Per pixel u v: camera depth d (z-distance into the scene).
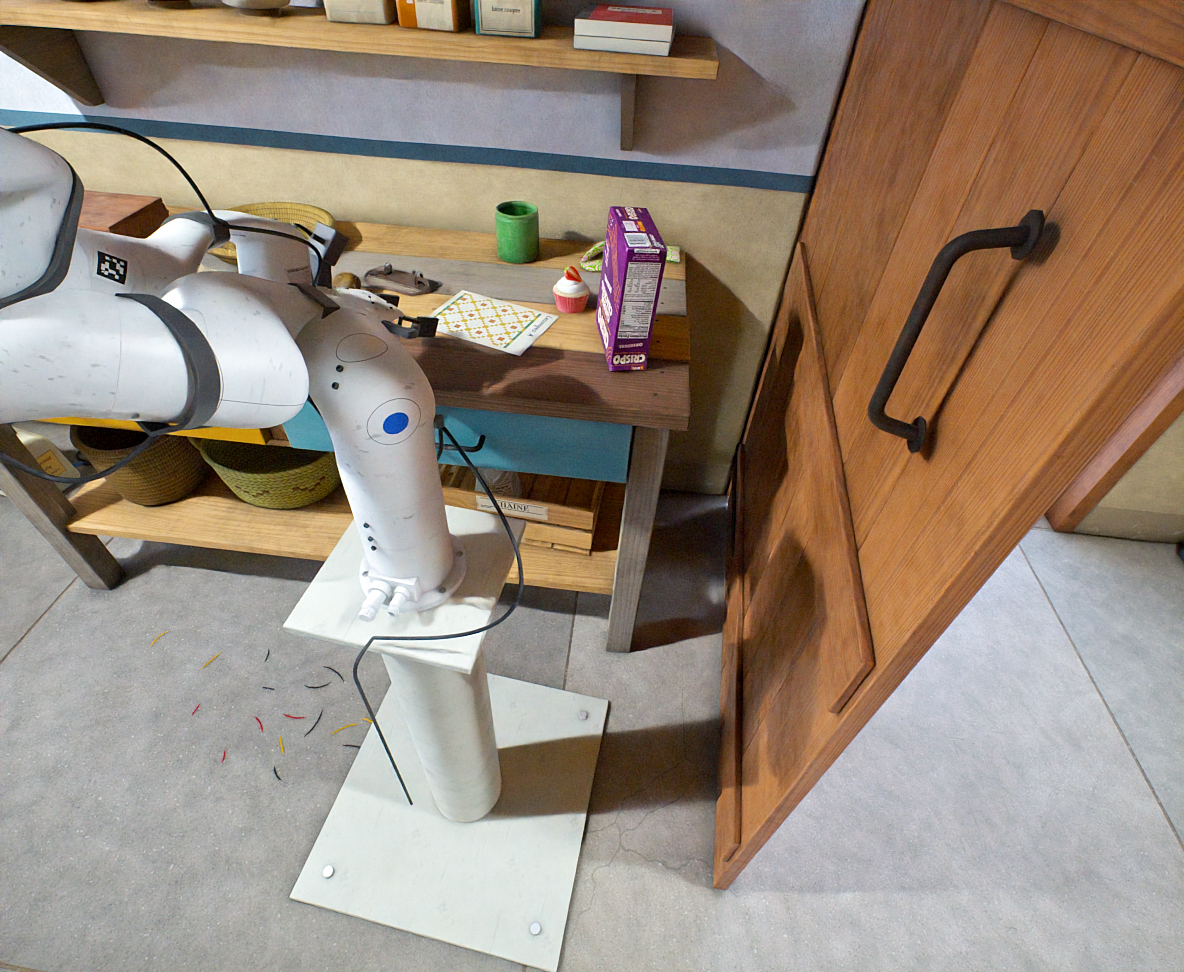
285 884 1.117
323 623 0.676
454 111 1.239
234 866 1.134
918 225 0.657
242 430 1.082
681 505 1.865
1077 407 0.356
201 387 0.413
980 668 1.504
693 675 1.457
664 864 1.167
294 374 0.466
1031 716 1.420
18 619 1.482
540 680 1.430
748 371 1.589
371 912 1.082
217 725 1.319
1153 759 1.360
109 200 1.213
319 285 0.799
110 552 1.639
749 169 1.255
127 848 1.148
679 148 1.243
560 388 0.963
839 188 1.060
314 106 1.260
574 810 1.218
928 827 1.236
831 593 0.698
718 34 1.105
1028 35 0.489
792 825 1.227
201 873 1.124
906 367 0.625
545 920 1.085
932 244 0.610
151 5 1.035
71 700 1.345
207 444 1.408
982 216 0.514
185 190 1.413
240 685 1.386
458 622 0.686
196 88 1.261
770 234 1.342
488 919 1.082
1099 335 0.348
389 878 1.120
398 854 1.148
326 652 1.456
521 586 0.581
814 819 1.237
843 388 0.837
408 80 1.209
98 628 1.474
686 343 1.079
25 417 0.381
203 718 1.328
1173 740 1.394
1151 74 0.342
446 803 1.125
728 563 1.633
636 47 0.941
